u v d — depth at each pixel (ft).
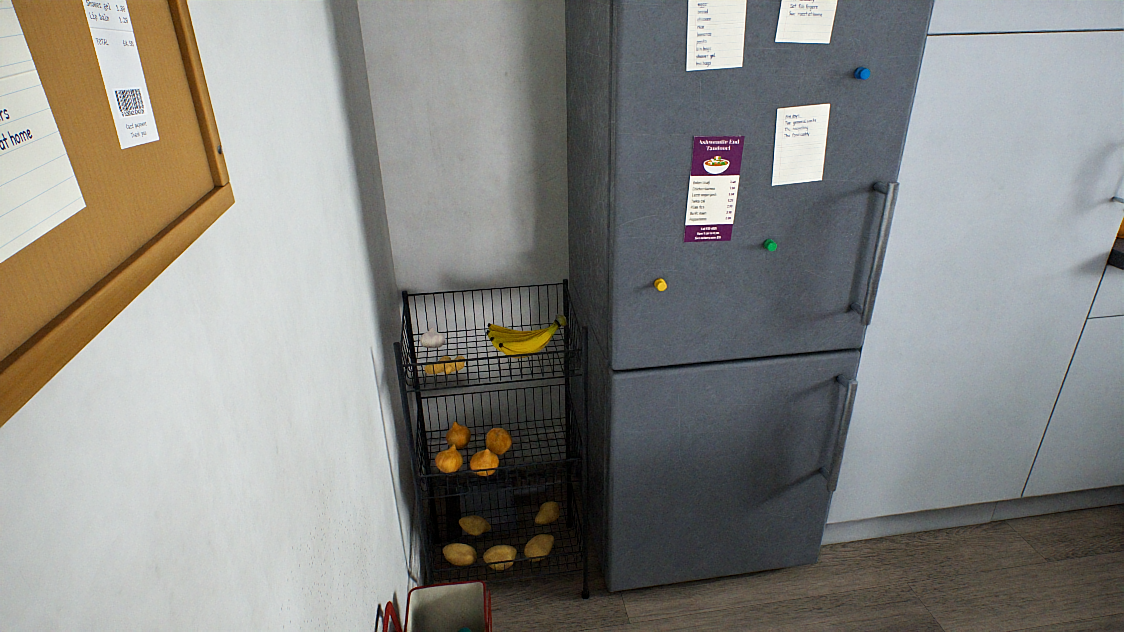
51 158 1.146
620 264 4.393
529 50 5.639
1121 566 6.108
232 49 2.234
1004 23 4.227
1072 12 4.265
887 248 4.815
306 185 3.110
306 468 2.717
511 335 5.144
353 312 4.031
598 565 6.208
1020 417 5.767
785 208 4.404
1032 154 4.667
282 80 2.838
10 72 1.059
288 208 2.767
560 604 5.818
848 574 6.070
